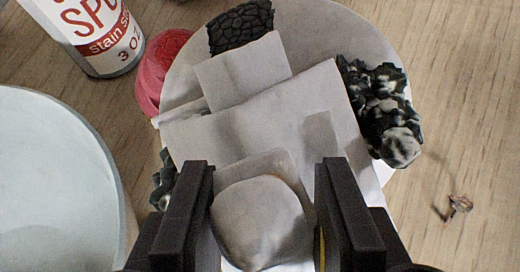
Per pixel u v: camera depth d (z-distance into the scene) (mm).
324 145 121
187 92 180
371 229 80
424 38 276
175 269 76
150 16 322
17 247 256
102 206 242
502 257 219
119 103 295
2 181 260
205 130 121
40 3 241
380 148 136
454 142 246
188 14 317
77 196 251
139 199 264
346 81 147
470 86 258
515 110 248
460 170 239
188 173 103
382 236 93
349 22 170
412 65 270
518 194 230
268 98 117
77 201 251
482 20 274
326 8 170
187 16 317
